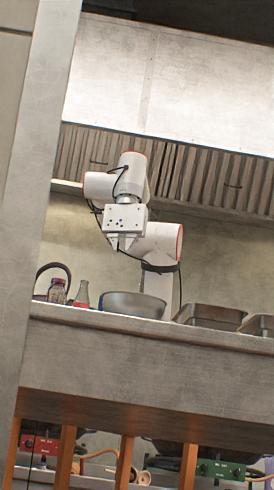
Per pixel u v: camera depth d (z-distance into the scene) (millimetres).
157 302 2958
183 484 3681
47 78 1019
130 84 4837
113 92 4817
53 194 5661
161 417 3017
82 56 4839
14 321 959
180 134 4812
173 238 3696
